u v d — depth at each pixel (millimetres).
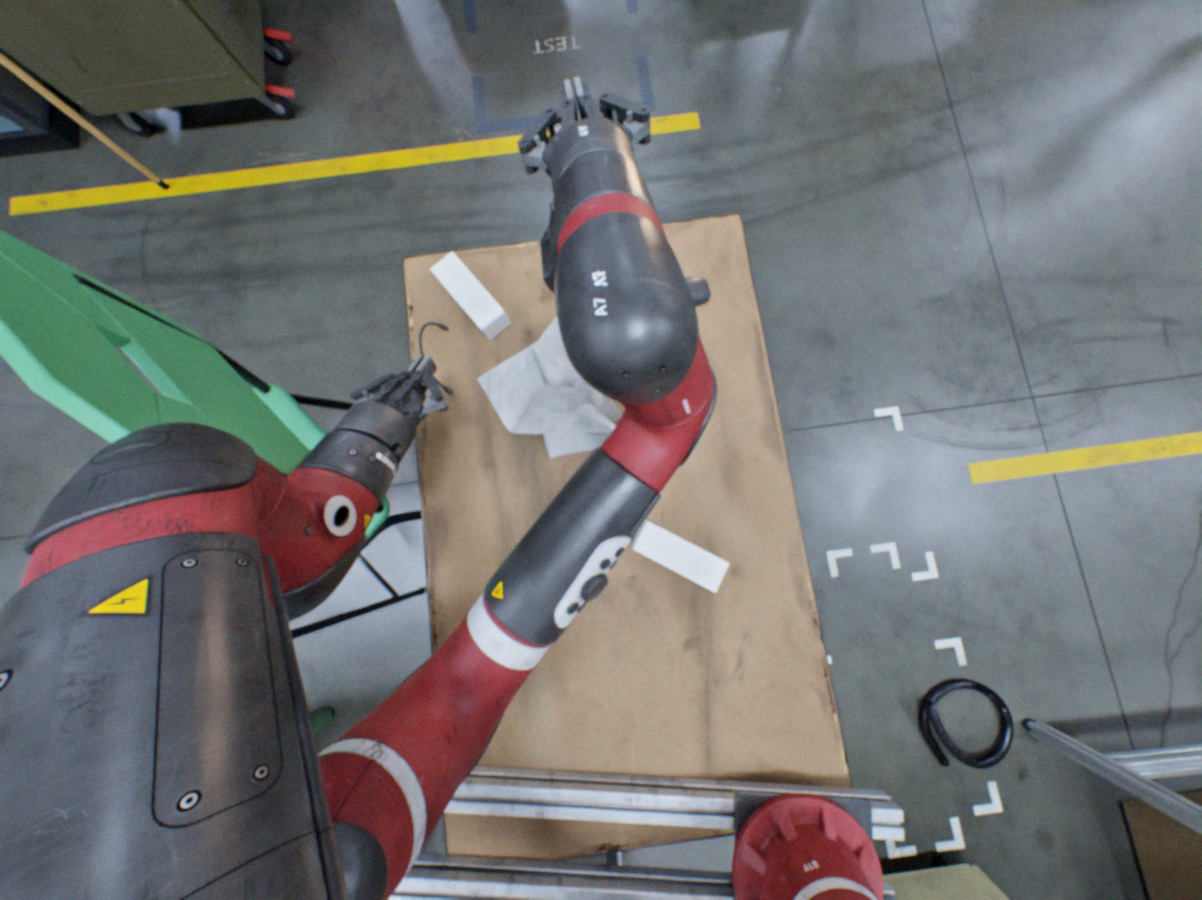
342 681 1290
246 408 525
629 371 225
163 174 1530
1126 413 1379
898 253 1463
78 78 1303
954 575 1315
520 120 1546
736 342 675
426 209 1502
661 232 242
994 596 1306
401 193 1511
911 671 1278
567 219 260
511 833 582
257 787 132
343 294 1461
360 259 1478
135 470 195
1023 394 1391
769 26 1591
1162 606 1297
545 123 342
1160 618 1293
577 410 643
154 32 1214
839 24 1589
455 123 1548
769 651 611
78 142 1545
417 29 1604
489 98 1561
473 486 647
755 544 632
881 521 1339
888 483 1356
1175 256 1451
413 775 263
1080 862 1206
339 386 1416
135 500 181
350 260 1478
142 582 156
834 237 1473
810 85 1555
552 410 641
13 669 133
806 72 1563
